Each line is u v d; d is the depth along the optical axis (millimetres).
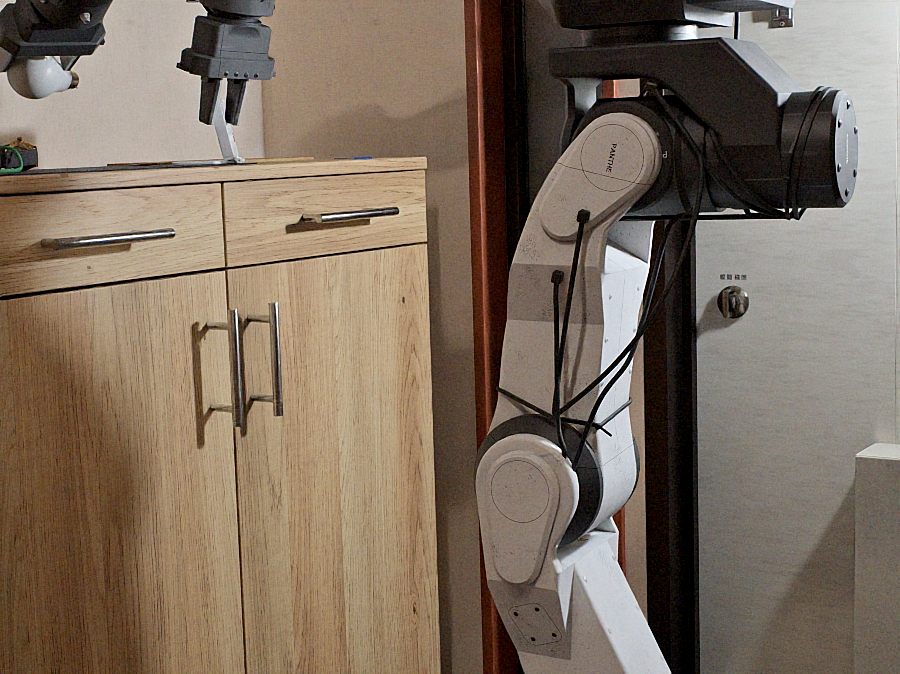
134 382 1711
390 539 2144
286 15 2397
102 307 1665
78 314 1636
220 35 1826
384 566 2135
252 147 2428
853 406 2068
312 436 1985
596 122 1517
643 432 2157
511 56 2263
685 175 1518
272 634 1935
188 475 1792
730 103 1480
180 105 2287
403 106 2303
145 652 1745
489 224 2262
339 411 2032
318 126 2391
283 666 1956
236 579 1872
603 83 2112
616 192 1515
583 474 1588
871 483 1976
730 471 2175
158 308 1738
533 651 1661
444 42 2251
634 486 1705
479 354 2274
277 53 2416
